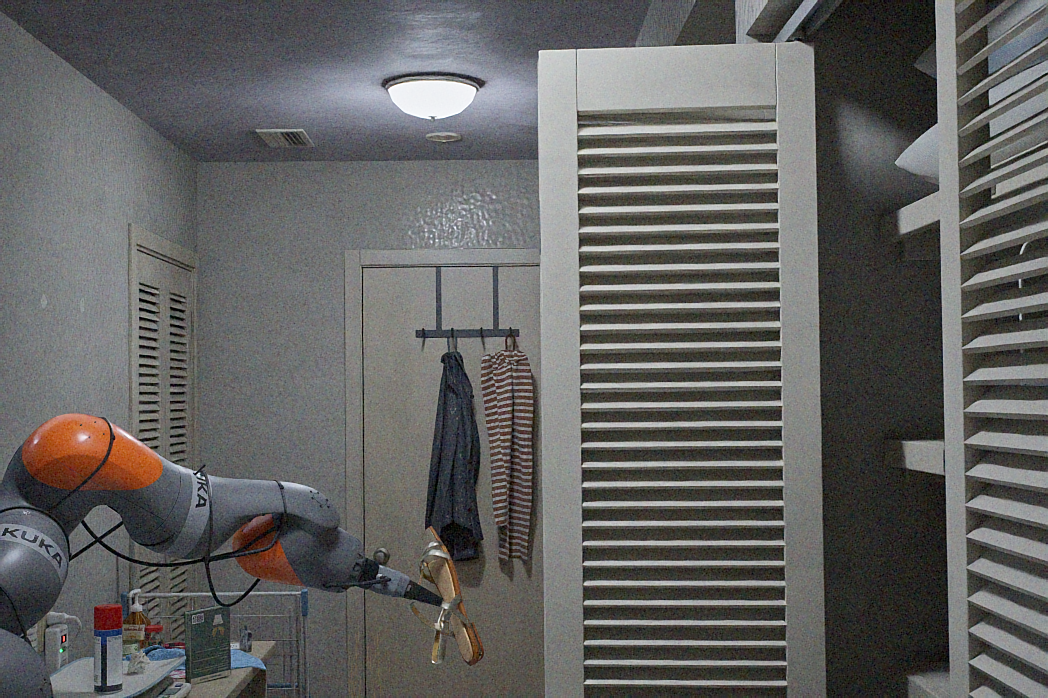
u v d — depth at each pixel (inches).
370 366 208.23
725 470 73.28
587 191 73.57
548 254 73.56
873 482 77.97
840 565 77.78
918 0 78.92
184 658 134.89
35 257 135.22
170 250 188.97
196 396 204.32
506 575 207.53
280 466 207.12
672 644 72.34
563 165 73.64
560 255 73.50
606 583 72.83
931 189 78.57
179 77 153.29
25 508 74.25
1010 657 43.73
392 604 207.11
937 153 67.86
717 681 72.23
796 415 72.14
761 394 73.08
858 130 78.62
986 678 45.67
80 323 149.53
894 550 77.86
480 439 208.14
